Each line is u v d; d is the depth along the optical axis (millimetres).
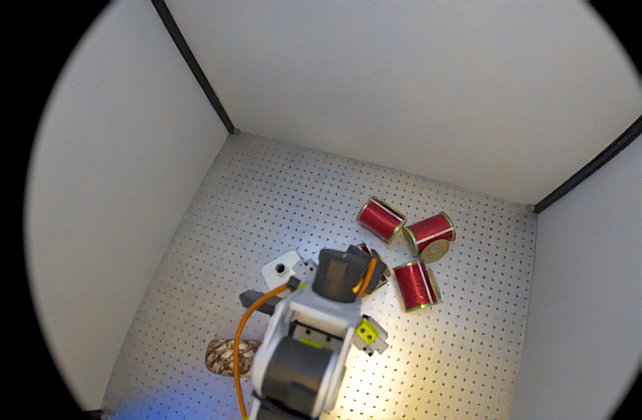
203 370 713
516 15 394
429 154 787
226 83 769
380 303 764
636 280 407
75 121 471
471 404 665
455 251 809
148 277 791
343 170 918
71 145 478
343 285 319
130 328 754
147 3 524
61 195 484
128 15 493
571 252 623
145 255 760
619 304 432
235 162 943
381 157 872
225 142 976
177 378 705
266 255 823
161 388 696
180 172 812
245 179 918
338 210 877
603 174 568
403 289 712
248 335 744
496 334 723
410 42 504
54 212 476
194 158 853
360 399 681
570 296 581
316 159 936
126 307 729
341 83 651
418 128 708
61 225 498
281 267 703
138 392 691
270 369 241
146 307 776
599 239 536
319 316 281
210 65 717
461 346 718
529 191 785
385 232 764
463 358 706
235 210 879
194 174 874
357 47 549
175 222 849
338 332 315
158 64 621
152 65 606
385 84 615
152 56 597
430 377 693
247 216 870
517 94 525
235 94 805
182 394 692
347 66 601
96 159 544
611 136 518
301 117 815
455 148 731
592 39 371
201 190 909
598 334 462
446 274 786
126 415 666
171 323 759
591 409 405
